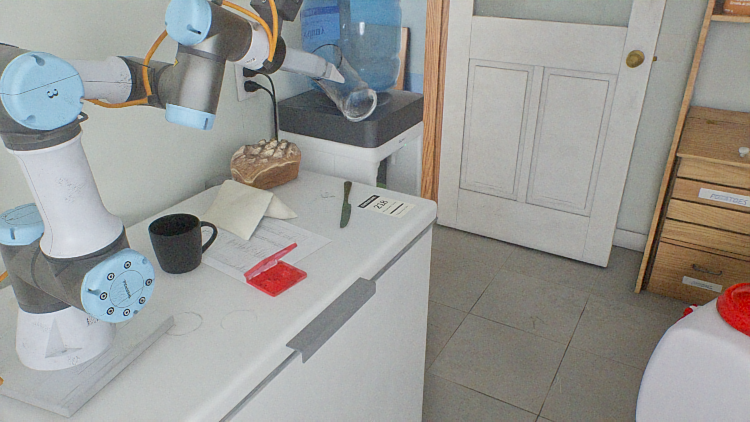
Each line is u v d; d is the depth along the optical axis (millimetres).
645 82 2254
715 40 2313
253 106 1576
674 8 2339
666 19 2368
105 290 667
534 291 2484
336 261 1074
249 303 954
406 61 3002
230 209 1165
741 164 2094
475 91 2623
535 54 2422
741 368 1387
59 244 646
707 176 2192
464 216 2912
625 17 2439
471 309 2365
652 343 2180
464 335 2215
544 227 2714
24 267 717
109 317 681
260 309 939
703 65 2367
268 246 1121
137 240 1141
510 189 2728
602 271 2630
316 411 1035
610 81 2324
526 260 2713
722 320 1500
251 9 1484
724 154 2142
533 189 2669
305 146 1568
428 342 2177
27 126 569
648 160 2619
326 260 1077
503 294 2462
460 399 1917
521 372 2034
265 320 913
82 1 1092
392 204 1293
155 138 1313
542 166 2603
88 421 728
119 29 1172
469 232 2957
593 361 2088
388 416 1367
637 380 2003
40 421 728
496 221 2831
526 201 2717
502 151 2672
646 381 1611
